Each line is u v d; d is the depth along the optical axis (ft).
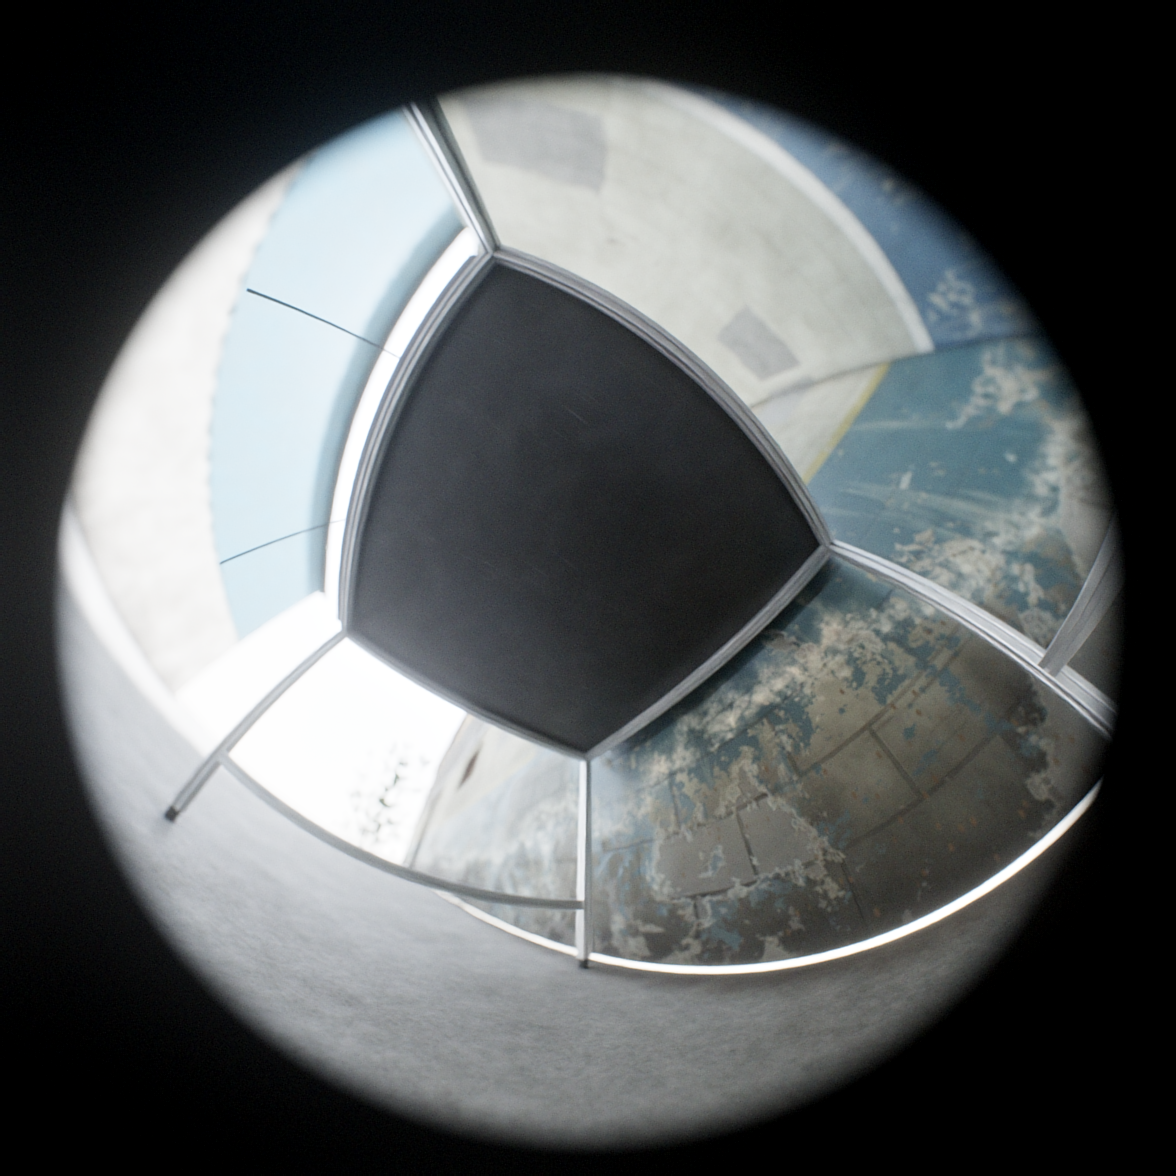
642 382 1.284
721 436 1.436
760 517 1.718
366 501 1.605
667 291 3.136
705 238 1.360
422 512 1.732
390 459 1.488
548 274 0.785
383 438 1.327
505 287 0.872
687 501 1.699
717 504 1.695
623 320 1.021
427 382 1.216
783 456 1.364
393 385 1.112
